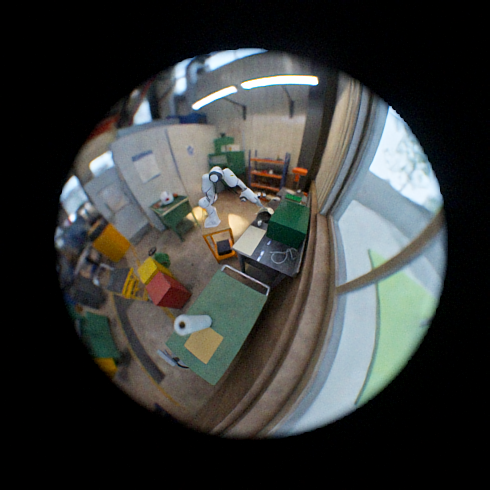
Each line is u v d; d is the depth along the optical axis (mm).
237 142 2319
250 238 967
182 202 1615
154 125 828
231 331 491
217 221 1182
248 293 655
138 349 541
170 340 391
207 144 2163
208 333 470
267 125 1631
